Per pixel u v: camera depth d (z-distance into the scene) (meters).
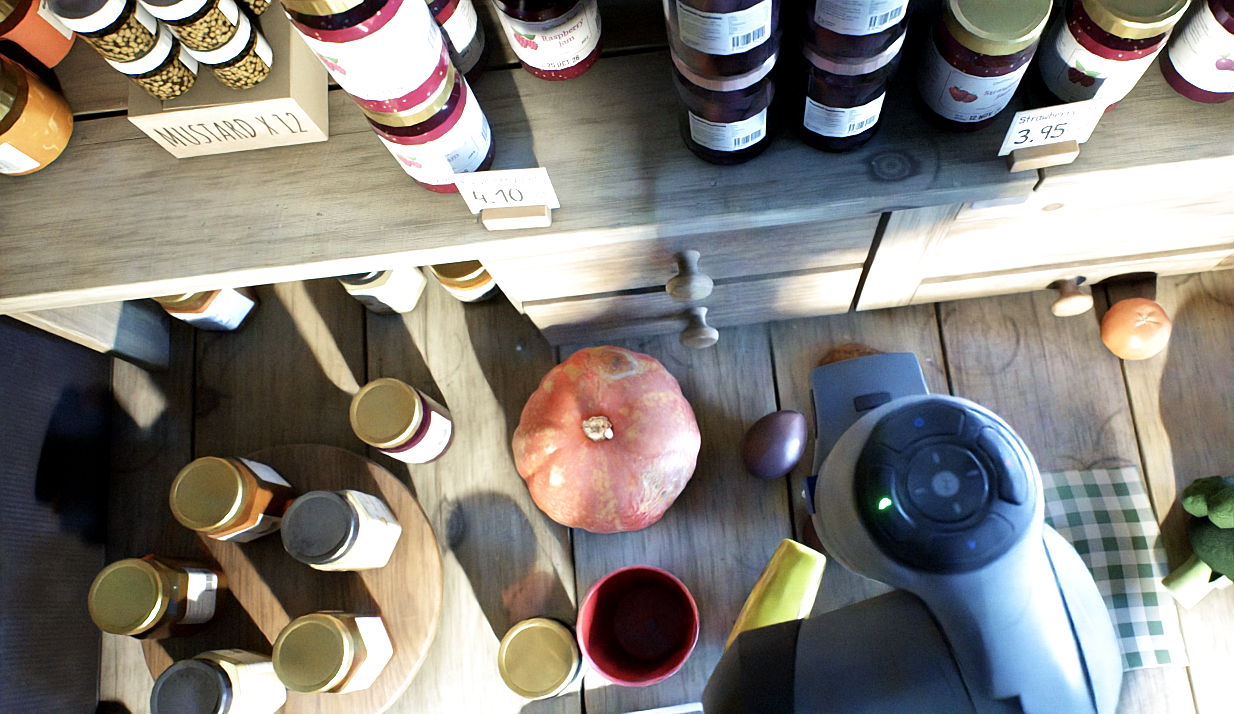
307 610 0.831
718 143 0.600
